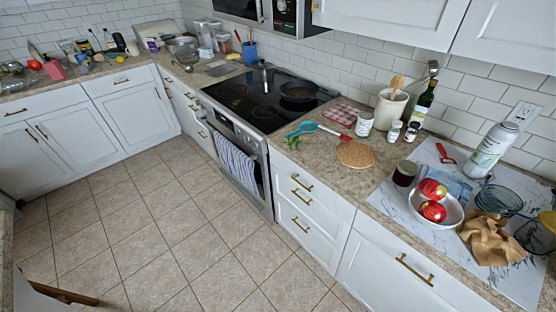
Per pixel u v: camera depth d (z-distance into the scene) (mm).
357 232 961
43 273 1574
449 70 964
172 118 2483
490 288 621
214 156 2167
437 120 1096
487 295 622
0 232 792
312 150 1066
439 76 1002
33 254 1677
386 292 1033
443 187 714
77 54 1932
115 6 2192
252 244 1685
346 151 1039
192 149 2521
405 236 748
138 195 2060
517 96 846
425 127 1155
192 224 1824
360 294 1243
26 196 2020
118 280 1525
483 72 885
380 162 994
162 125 2454
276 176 1309
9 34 1847
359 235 961
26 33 1904
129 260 1623
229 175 1906
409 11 711
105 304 1422
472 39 627
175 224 1828
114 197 2051
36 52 1897
